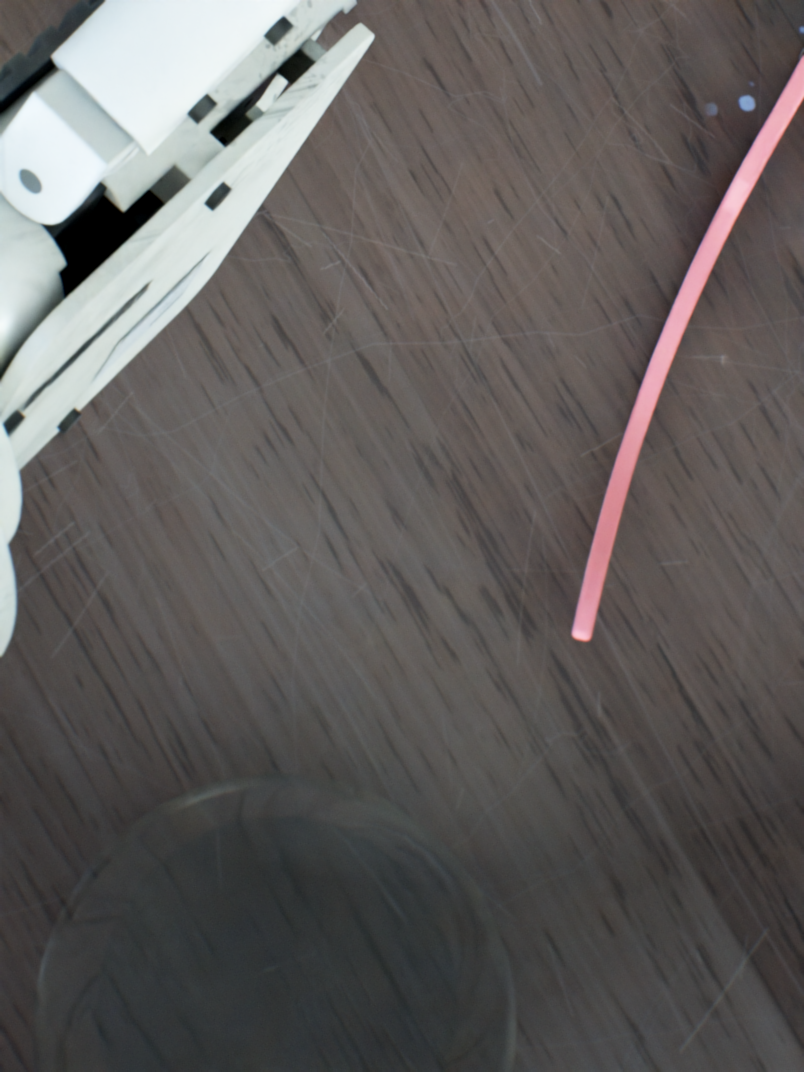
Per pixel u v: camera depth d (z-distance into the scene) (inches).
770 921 24.19
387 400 25.03
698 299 25.35
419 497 24.86
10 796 24.16
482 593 24.70
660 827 24.32
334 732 24.38
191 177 16.55
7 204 15.83
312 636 24.56
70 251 18.92
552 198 25.50
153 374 25.00
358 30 17.52
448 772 24.35
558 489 24.92
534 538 24.82
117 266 15.94
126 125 15.17
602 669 24.60
